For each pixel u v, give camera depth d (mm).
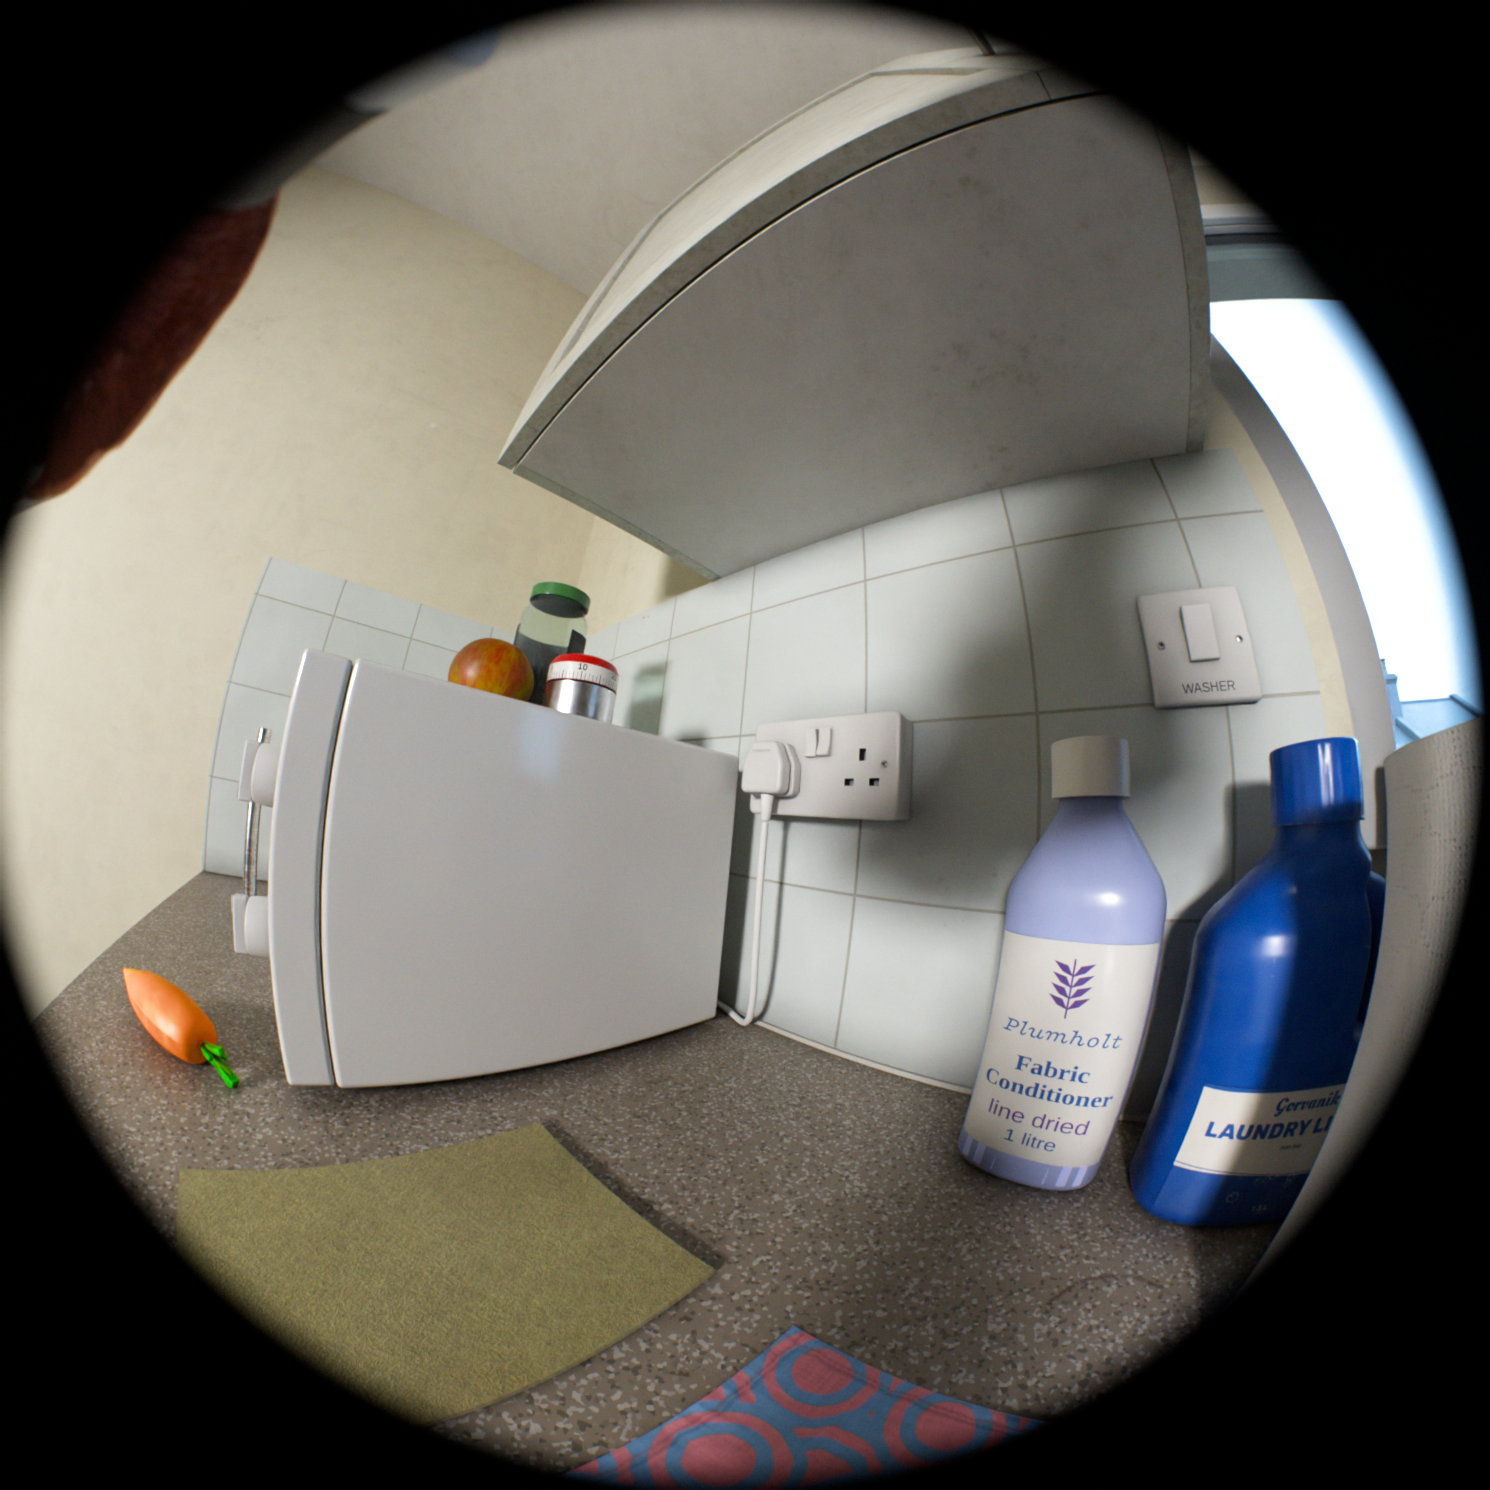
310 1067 136
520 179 462
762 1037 361
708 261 167
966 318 176
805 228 140
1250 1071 72
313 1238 52
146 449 211
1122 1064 130
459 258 583
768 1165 184
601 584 832
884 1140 203
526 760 265
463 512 718
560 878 277
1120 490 243
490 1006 227
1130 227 68
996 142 58
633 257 369
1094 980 153
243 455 371
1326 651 124
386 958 186
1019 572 306
